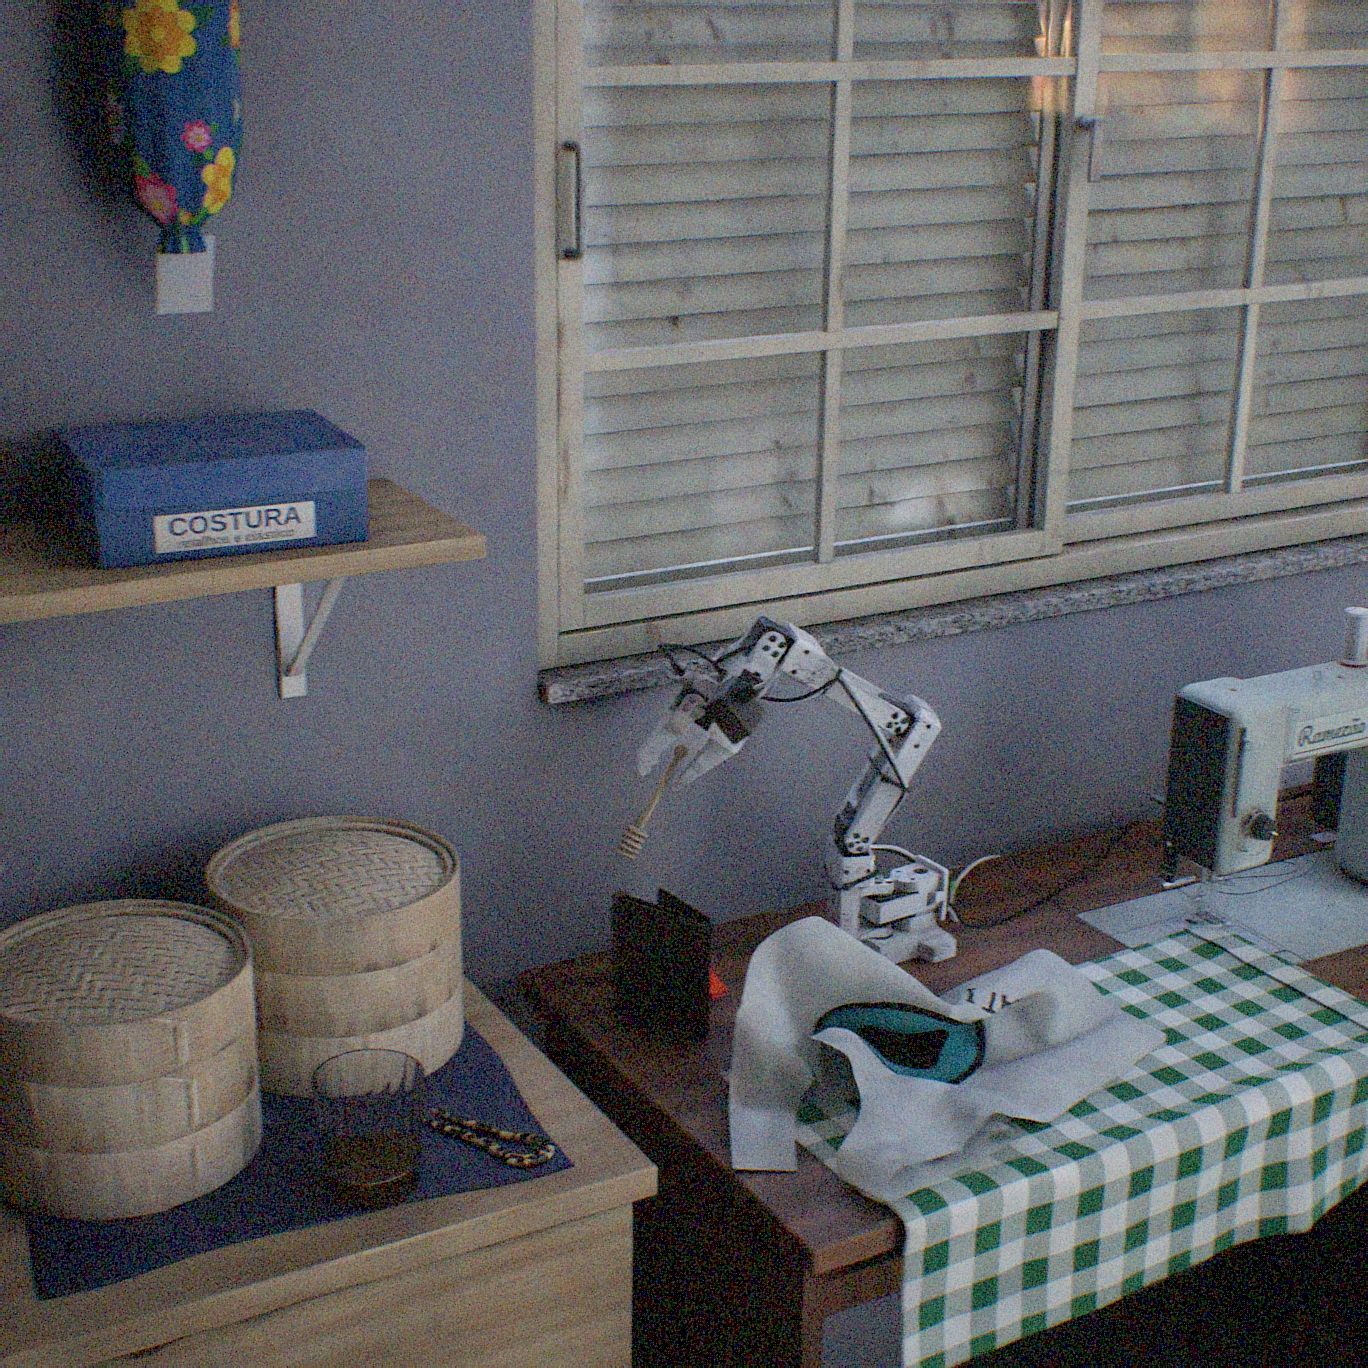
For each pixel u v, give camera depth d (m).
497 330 1.813
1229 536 2.343
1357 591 2.438
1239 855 2.003
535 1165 1.585
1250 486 2.446
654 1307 1.863
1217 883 2.056
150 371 1.677
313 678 1.824
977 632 2.176
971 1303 1.653
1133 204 2.242
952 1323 1.650
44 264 1.613
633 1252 1.884
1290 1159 1.789
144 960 1.542
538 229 1.829
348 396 1.764
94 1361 1.400
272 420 1.671
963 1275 1.638
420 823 1.918
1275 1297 2.615
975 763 2.227
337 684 1.837
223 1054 1.529
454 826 1.936
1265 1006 1.923
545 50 1.784
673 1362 1.846
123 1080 1.479
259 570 1.556
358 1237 1.498
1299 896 2.145
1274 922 2.088
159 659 1.750
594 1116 1.654
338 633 1.823
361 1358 1.516
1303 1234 2.519
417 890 1.683
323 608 1.713
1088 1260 1.704
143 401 1.681
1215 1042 1.860
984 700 2.207
